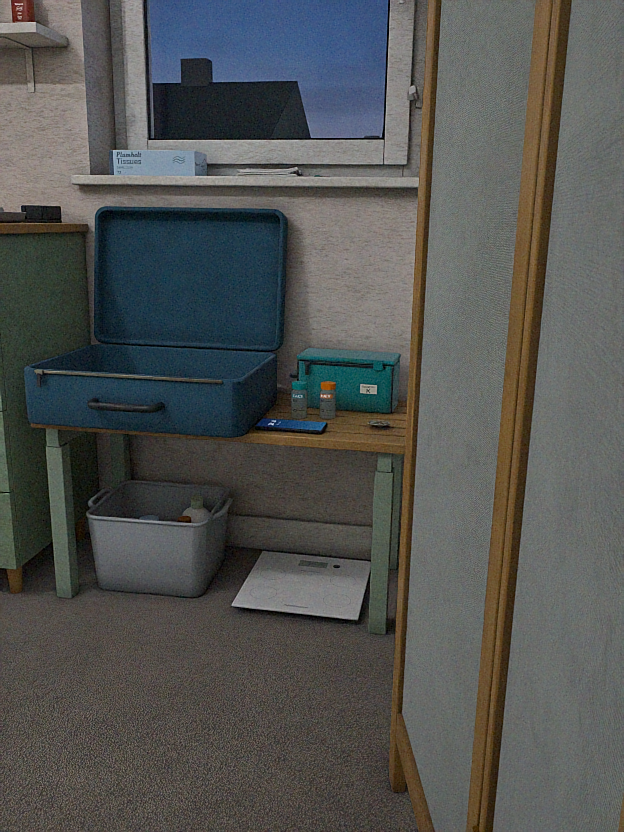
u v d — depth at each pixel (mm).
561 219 486
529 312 561
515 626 598
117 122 2051
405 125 1898
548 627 432
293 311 1925
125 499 2029
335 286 1890
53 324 1847
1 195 1997
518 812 510
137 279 1941
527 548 553
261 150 1980
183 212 1872
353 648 1618
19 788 1206
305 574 1900
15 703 1416
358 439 1572
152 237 1921
